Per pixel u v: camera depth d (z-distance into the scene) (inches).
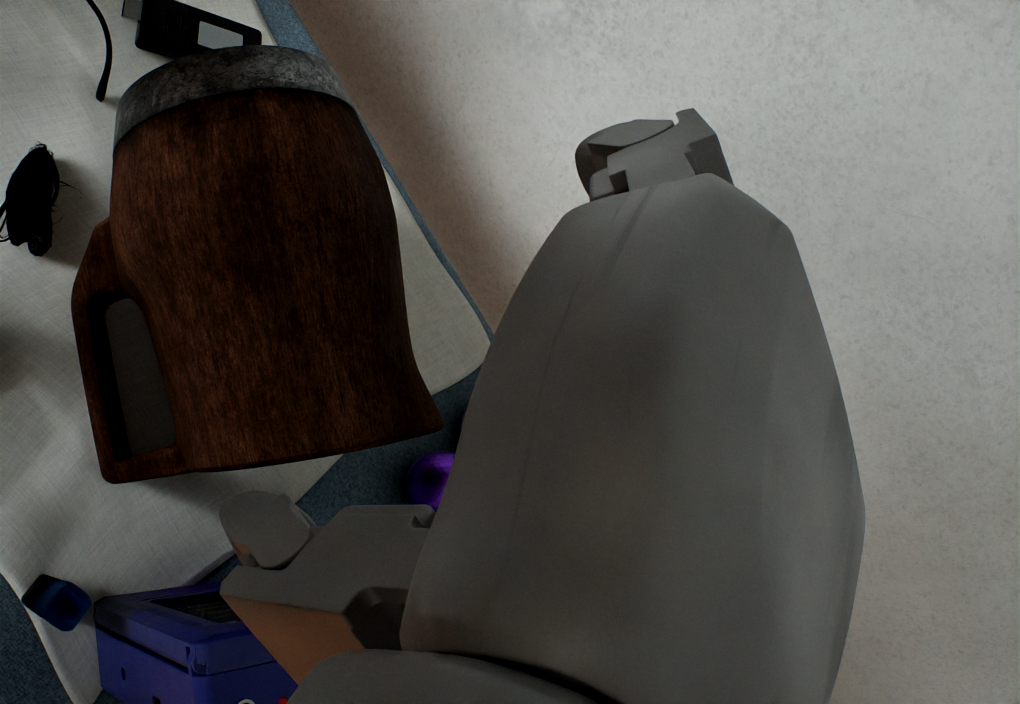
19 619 11.17
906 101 16.39
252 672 8.78
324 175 11.24
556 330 3.42
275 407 10.90
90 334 12.20
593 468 2.86
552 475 2.94
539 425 3.11
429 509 4.80
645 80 19.89
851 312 20.33
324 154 11.33
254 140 10.74
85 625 11.87
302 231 10.97
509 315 3.84
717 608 2.68
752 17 17.32
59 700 11.31
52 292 12.58
